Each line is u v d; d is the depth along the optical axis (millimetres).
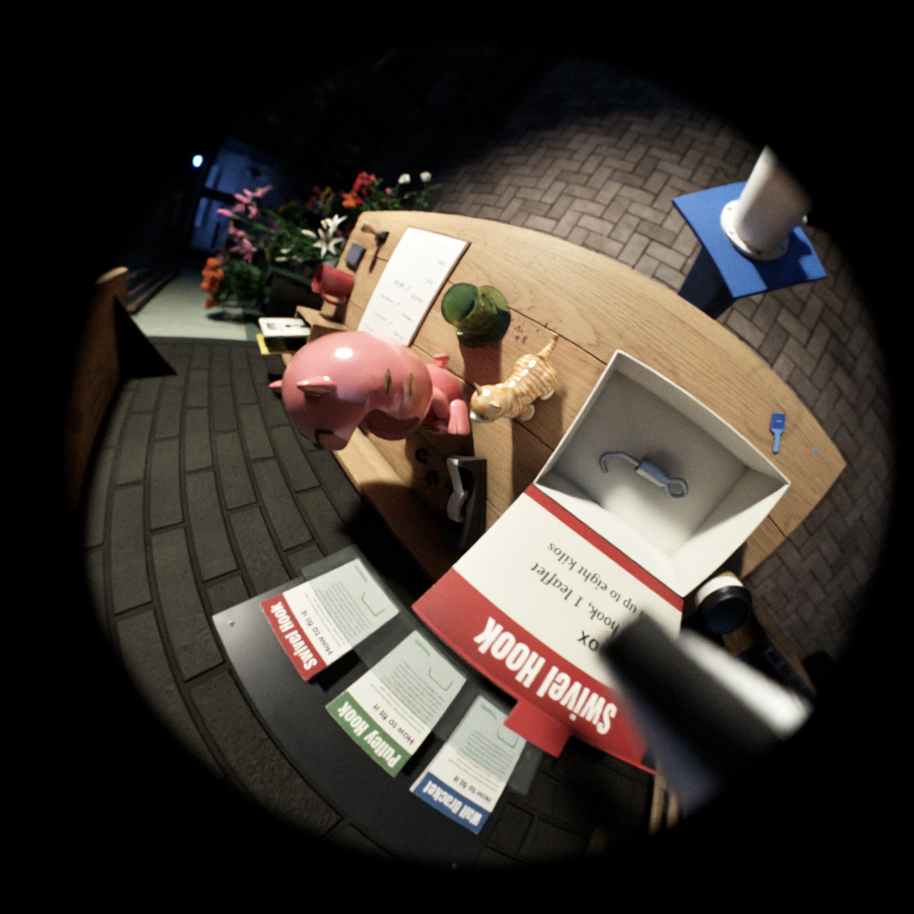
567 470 312
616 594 177
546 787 135
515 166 929
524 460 346
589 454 293
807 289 358
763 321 546
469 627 141
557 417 311
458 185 1155
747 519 151
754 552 184
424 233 362
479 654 129
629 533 258
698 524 226
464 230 325
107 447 117
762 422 170
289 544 273
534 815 98
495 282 319
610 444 277
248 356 527
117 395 156
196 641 107
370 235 453
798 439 143
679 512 239
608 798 117
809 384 464
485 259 318
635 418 256
